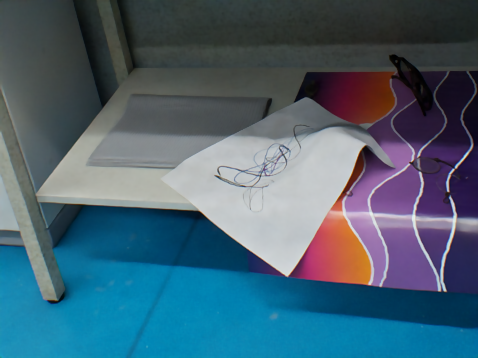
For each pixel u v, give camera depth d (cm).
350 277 124.8
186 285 147.0
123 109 162.3
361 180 129.8
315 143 131.6
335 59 165.4
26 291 152.6
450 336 127.5
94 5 175.9
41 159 158.1
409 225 120.4
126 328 140.2
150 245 158.4
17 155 136.8
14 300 150.9
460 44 156.4
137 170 142.7
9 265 160.0
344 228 123.4
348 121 145.3
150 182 138.9
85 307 146.3
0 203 157.9
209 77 168.2
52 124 162.0
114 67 175.3
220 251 153.6
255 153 140.9
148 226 163.6
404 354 125.9
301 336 132.4
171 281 148.6
